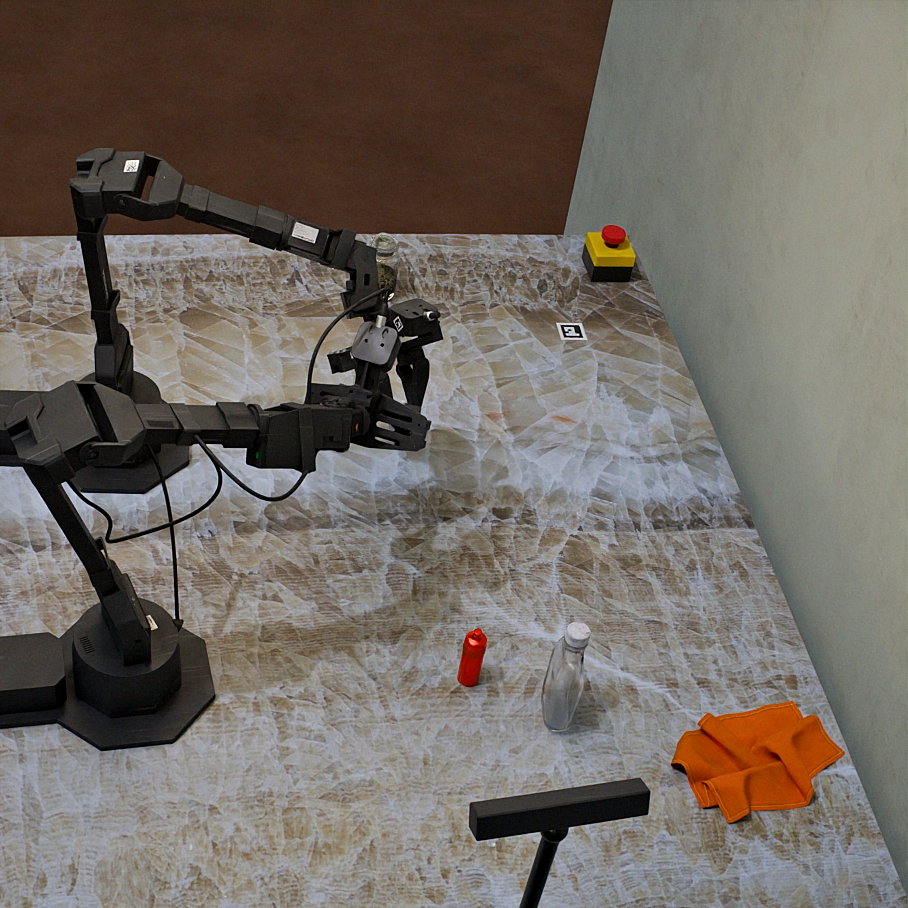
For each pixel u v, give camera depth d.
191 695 1.874
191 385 2.292
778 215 2.403
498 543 2.140
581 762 1.889
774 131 2.409
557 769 1.877
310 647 1.965
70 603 1.963
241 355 2.355
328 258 1.936
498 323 2.493
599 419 2.356
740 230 2.558
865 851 1.841
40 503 2.081
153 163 1.930
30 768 1.775
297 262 2.542
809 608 2.306
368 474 2.205
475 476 2.231
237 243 2.559
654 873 1.785
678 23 2.826
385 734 1.882
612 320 2.539
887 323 2.052
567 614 2.062
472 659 1.916
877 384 2.084
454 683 1.954
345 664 1.953
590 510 2.211
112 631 1.815
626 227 3.155
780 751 1.899
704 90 2.705
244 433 1.663
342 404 1.740
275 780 1.812
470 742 1.890
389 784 1.830
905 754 2.002
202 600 1.997
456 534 2.142
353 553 2.092
